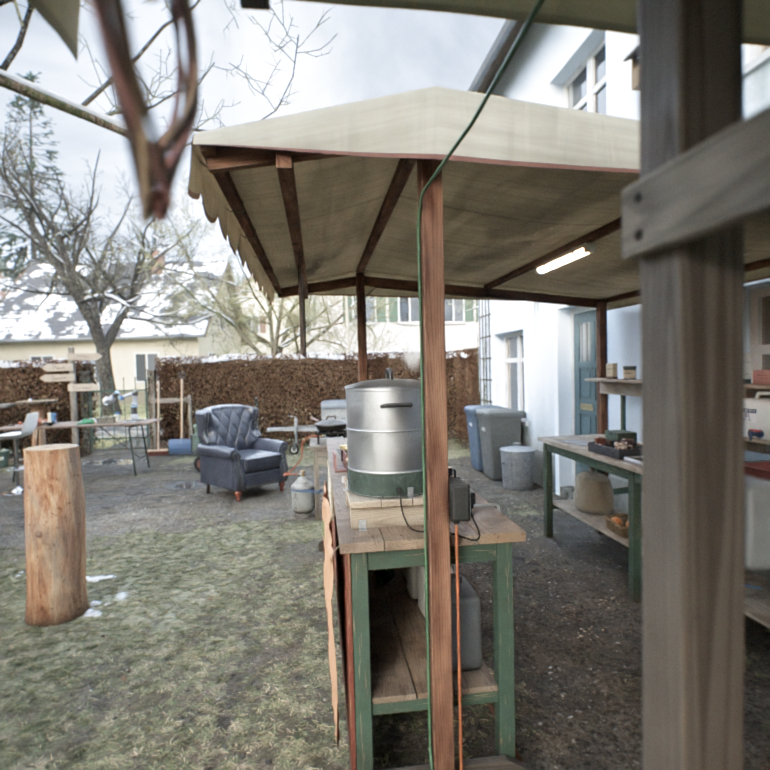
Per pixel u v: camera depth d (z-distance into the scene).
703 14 0.479
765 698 2.275
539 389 6.327
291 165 1.507
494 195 2.306
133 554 4.306
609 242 2.901
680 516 0.497
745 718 2.153
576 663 2.585
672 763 0.518
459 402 10.209
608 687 2.386
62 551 3.130
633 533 3.214
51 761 2.011
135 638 2.938
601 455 3.529
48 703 2.370
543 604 3.228
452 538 1.750
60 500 3.124
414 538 1.742
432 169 1.629
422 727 2.155
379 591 2.622
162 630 3.022
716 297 0.490
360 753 1.770
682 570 0.498
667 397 0.510
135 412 7.772
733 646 0.506
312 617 3.138
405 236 3.164
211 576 3.789
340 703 2.324
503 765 1.799
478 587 3.501
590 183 2.059
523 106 1.572
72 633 3.010
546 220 2.550
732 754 0.510
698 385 0.491
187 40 0.407
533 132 1.573
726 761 0.509
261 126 1.474
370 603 2.491
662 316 0.514
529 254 3.307
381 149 1.517
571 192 2.174
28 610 3.136
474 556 1.803
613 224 2.548
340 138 1.500
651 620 0.546
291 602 3.347
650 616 0.547
